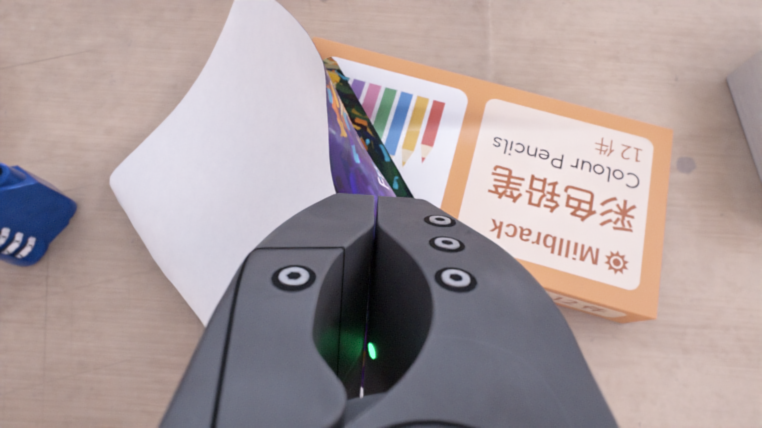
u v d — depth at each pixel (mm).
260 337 69
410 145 221
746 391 215
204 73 225
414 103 228
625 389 214
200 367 64
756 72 250
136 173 217
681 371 217
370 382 135
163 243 207
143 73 262
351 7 281
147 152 221
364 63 235
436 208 123
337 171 153
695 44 279
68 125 250
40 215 213
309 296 78
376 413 60
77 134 249
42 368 211
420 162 218
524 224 209
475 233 107
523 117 227
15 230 206
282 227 102
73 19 273
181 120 224
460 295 81
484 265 92
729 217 243
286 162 205
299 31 185
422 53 271
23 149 245
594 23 282
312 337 74
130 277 225
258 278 82
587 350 219
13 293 221
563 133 225
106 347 214
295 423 58
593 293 200
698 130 259
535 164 219
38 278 224
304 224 105
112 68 263
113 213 235
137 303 221
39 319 217
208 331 70
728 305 228
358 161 157
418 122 225
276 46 202
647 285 202
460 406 61
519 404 62
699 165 252
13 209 198
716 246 238
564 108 230
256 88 213
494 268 91
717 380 217
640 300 200
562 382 66
